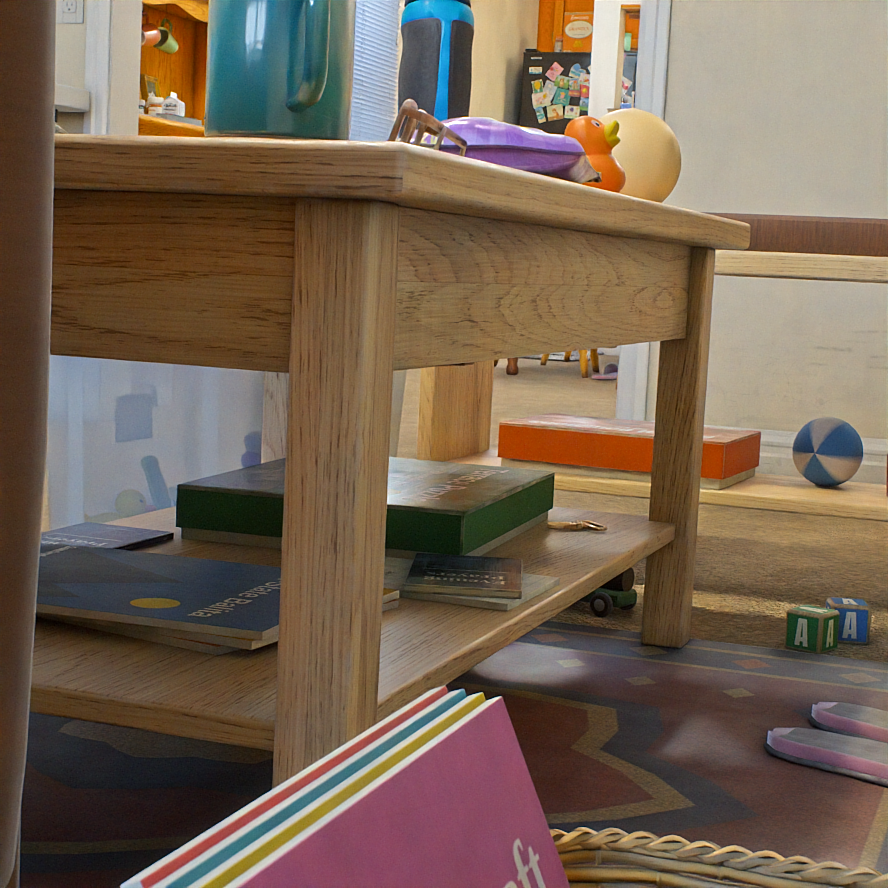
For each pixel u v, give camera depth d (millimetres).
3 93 615
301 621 901
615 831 588
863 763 1317
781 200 3223
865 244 1951
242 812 425
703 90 3258
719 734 1431
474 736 522
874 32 3138
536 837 539
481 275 1094
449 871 474
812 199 3203
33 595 672
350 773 466
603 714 1477
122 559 1285
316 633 898
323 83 885
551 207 1068
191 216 915
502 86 9864
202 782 1231
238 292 909
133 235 929
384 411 908
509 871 511
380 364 897
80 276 943
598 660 1682
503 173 972
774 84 3210
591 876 585
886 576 2285
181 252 919
